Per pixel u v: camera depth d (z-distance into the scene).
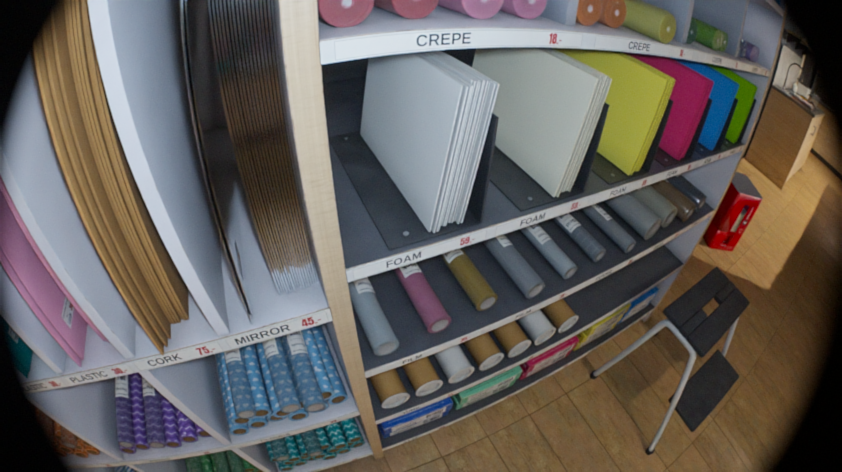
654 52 0.437
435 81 0.426
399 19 0.340
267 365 0.717
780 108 2.238
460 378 0.902
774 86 2.228
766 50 0.659
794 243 1.890
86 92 0.226
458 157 0.448
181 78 0.453
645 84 0.555
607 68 0.622
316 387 0.663
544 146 0.569
